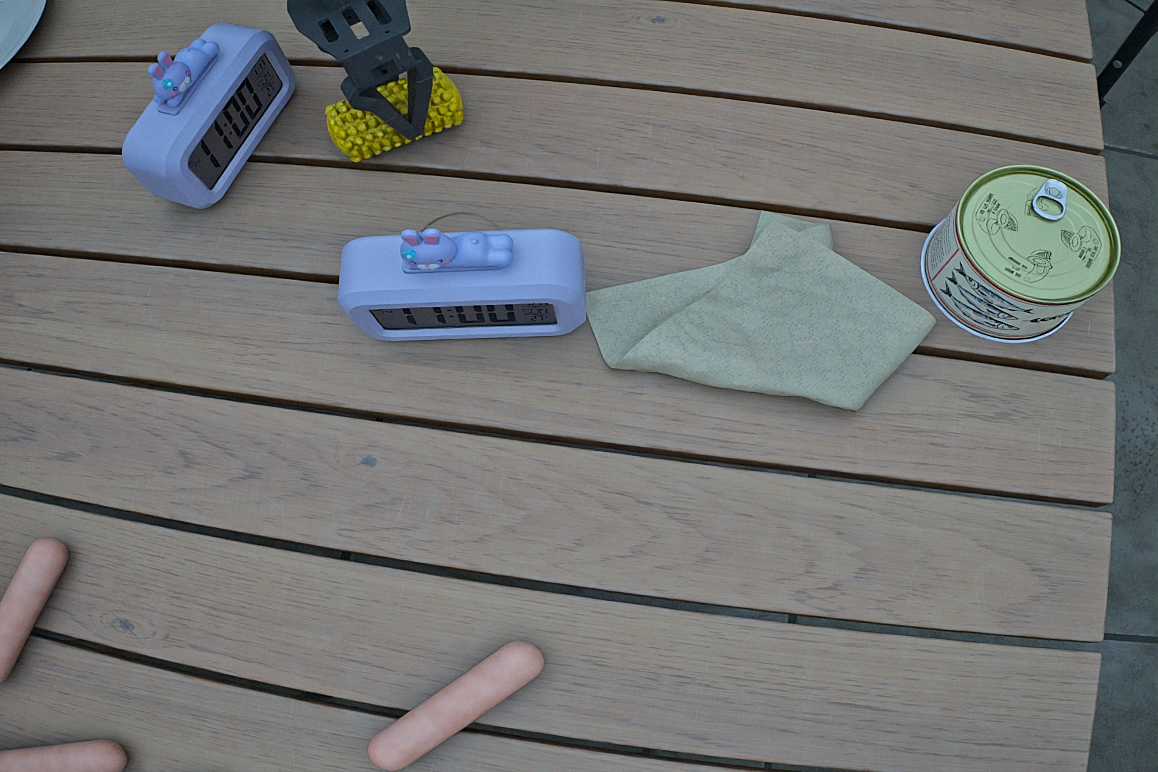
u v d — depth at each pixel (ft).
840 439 1.775
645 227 1.925
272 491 1.770
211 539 1.743
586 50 2.075
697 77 2.043
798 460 1.764
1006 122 1.993
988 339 1.830
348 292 1.627
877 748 1.591
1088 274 1.654
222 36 1.818
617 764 1.598
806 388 1.725
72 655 1.672
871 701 1.619
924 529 1.715
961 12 2.098
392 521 1.747
